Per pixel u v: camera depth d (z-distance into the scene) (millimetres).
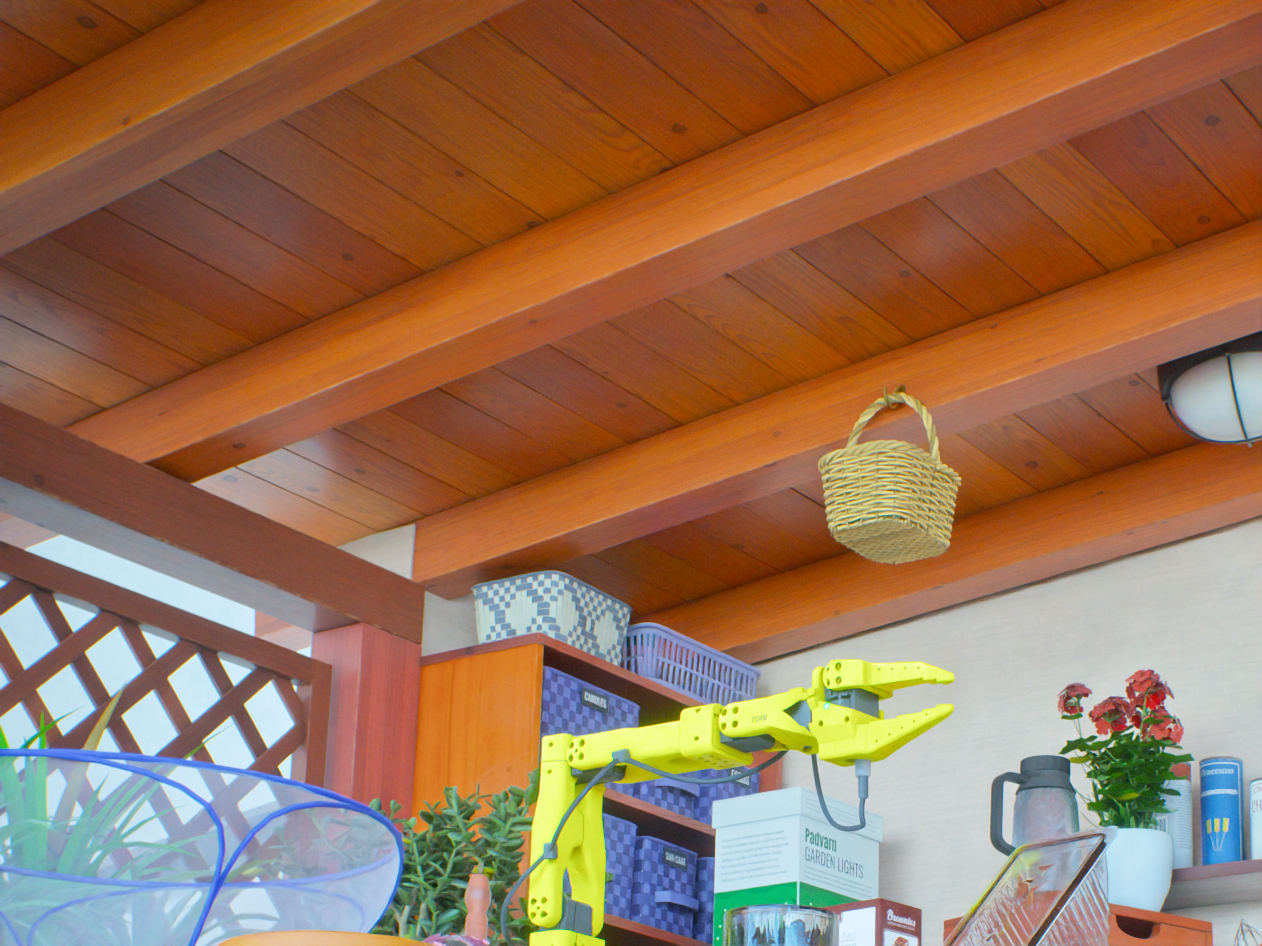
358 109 3034
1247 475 4051
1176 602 4221
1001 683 4383
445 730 4068
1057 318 3571
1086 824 4221
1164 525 4146
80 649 3568
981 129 2946
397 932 3626
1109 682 4259
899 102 3012
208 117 2825
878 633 4559
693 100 3059
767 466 3825
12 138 2962
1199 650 4175
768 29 2926
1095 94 2889
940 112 2973
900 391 3697
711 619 4623
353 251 3359
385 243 3344
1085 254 3488
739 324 3624
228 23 2773
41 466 3483
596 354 3688
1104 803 3862
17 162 2945
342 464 4000
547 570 4092
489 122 3078
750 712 1656
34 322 3493
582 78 3000
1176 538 4204
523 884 3896
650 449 3960
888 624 4551
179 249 3328
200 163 3128
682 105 3068
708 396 3845
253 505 4131
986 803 4344
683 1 2864
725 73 3008
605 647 4203
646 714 4394
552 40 2921
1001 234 3420
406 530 4228
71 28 2843
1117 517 4173
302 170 3159
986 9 2914
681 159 3187
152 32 2850
